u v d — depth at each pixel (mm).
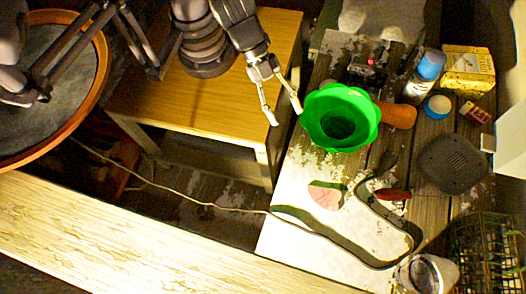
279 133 1439
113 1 616
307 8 2004
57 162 1517
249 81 1053
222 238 1394
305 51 1840
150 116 1024
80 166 1494
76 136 1629
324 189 659
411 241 598
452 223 578
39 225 536
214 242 498
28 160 512
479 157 621
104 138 1623
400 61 799
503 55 775
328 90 627
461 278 521
